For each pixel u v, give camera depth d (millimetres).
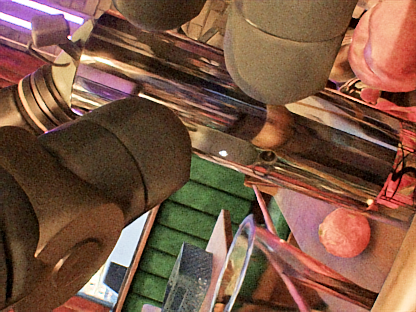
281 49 63
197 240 2971
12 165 61
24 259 54
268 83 67
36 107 413
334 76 667
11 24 2908
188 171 80
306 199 732
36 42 367
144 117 74
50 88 413
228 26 68
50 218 57
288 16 59
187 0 76
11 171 60
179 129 78
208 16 2898
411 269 94
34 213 56
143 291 3010
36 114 415
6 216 53
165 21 77
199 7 79
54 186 60
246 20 64
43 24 363
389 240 424
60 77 413
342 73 656
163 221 2952
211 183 2918
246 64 67
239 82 71
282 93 68
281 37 62
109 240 69
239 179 2911
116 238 70
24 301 59
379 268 423
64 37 373
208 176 2911
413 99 482
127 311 3030
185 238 2964
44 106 414
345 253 457
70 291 68
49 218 57
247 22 64
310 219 676
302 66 64
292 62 64
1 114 415
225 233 1825
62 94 415
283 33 61
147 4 74
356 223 454
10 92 424
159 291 3009
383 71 423
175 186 78
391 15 408
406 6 406
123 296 2964
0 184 54
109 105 77
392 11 409
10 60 2854
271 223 678
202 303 1701
